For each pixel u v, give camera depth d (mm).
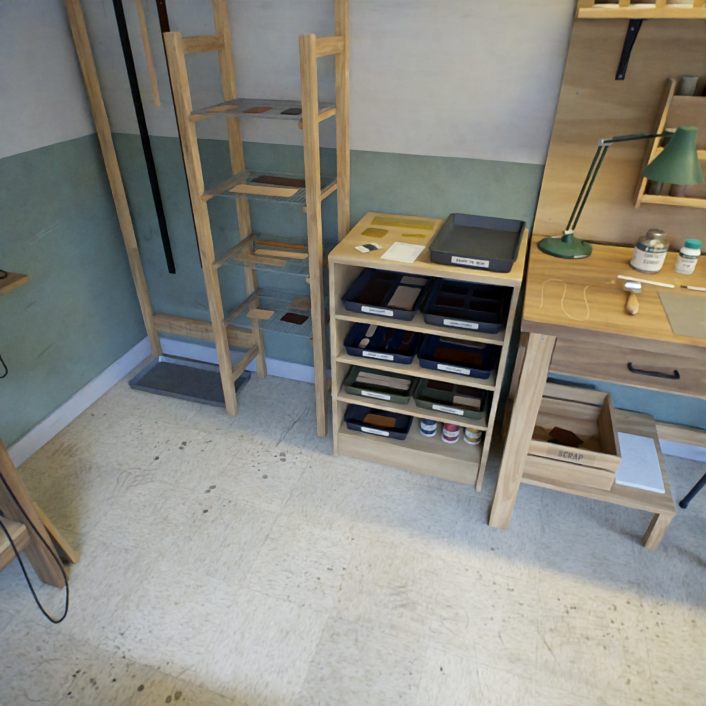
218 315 2107
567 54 1576
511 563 1764
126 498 2000
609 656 1511
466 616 1611
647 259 1583
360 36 1743
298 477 2088
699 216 1689
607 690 1436
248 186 1898
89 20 2007
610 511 1945
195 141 1766
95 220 2317
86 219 2268
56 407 2289
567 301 1455
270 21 1806
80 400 2395
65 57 2032
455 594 1671
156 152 2216
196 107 2055
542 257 1711
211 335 2615
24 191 1964
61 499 1997
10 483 1427
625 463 1857
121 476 2094
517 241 1757
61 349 2260
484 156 1817
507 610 1627
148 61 1933
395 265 1625
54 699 1419
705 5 1334
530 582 1706
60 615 1616
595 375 1439
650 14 1315
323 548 1814
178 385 2591
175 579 1717
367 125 1886
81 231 2253
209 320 2621
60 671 1479
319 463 2152
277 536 1855
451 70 1711
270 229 2237
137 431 2316
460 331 1709
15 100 1869
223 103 1869
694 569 1744
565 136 1690
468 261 1579
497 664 1493
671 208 1702
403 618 1606
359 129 1902
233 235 2312
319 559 1778
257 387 2583
